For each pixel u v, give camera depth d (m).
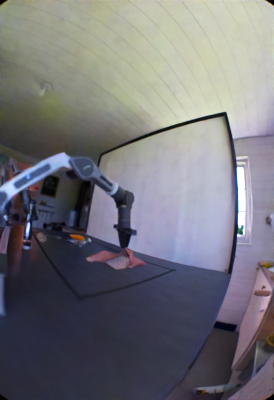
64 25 0.319
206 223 0.655
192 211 0.725
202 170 0.734
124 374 0.073
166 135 0.970
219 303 0.254
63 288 0.263
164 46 0.538
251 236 1.044
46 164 0.298
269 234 0.919
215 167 0.682
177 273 0.518
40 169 0.286
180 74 0.752
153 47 0.560
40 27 0.260
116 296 0.286
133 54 0.634
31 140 1.909
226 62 0.515
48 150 2.304
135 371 0.080
